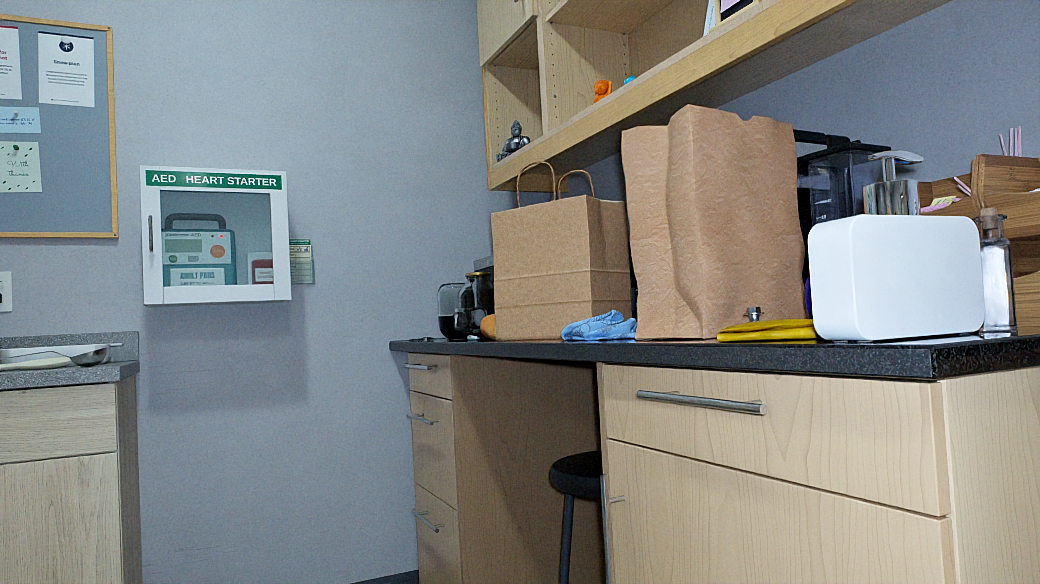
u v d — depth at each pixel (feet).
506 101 8.106
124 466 5.647
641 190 3.698
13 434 5.011
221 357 7.129
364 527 7.650
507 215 5.261
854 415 2.318
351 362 7.693
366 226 7.851
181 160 7.072
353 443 7.651
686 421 3.138
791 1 3.885
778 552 2.652
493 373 6.277
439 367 6.452
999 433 2.199
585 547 6.579
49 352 5.767
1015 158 3.440
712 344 2.848
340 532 7.537
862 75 4.671
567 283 4.916
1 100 6.415
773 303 3.594
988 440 2.172
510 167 7.485
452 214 8.304
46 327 6.496
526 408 6.398
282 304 7.415
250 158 7.360
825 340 2.562
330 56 7.785
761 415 2.710
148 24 7.012
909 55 4.357
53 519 5.085
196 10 7.213
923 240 2.372
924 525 2.102
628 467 3.587
